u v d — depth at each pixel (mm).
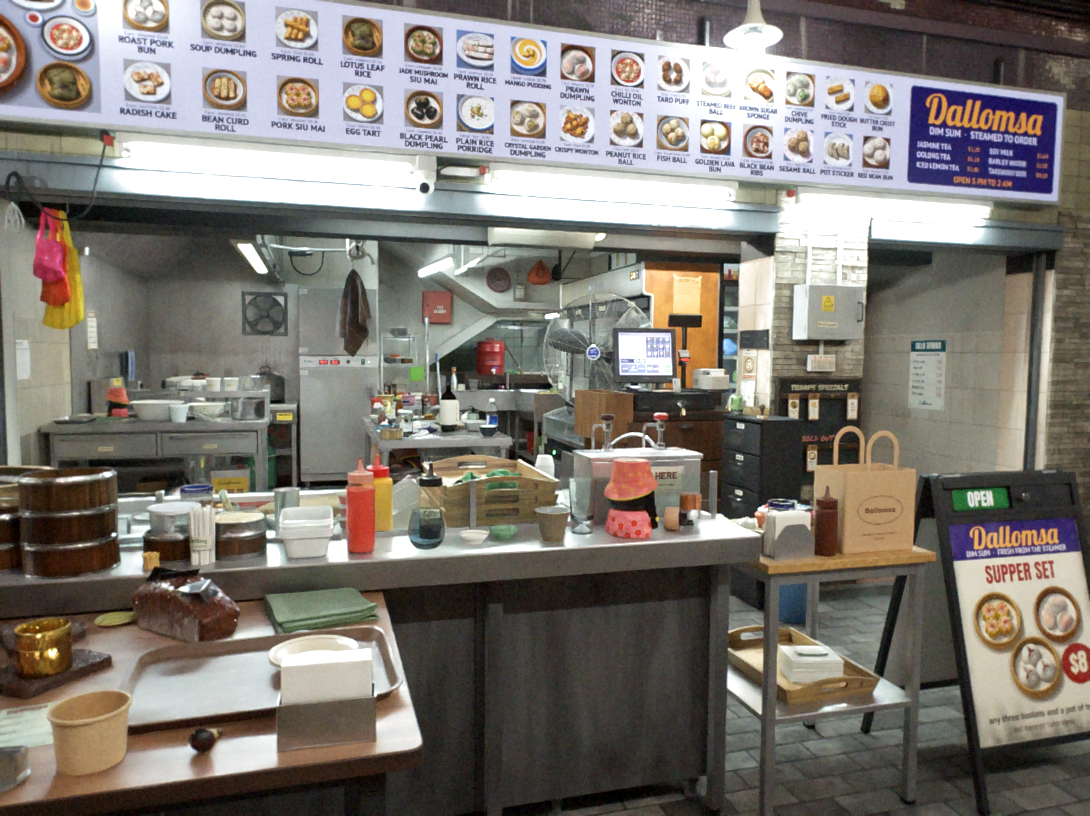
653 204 4163
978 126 4488
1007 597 2429
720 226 4180
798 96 4152
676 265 5639
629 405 4470
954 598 2365
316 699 1091
